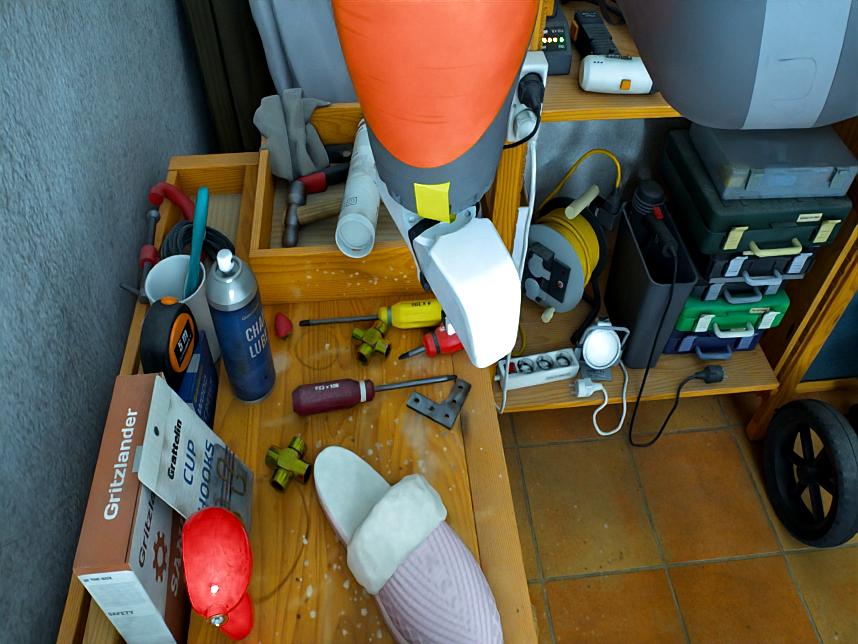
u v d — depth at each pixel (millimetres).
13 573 577
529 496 1655
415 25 327
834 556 1573
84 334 745
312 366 777
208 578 482
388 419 734
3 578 562
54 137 686
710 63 297
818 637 1460
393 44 338
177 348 656
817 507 1514
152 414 550
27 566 600
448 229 502
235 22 1205
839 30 268
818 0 265
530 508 1636
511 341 503
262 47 1267
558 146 1713
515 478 1685
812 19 269
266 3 1106
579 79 1075
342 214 766
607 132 1700
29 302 623
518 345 1663
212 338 813
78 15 761
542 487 1671
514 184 1124
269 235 885
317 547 643
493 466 701
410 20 325
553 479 1685
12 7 617
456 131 385
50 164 677
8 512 570
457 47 334
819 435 1463
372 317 807
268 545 643
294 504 670
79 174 741
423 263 548
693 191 1379
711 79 302
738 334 1531
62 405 678
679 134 1462
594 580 1528
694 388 1593
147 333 641
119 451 534
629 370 1622
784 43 278
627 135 1713
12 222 598
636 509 1639
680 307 1473
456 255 479
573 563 1552
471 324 468
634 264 1515
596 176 1790
